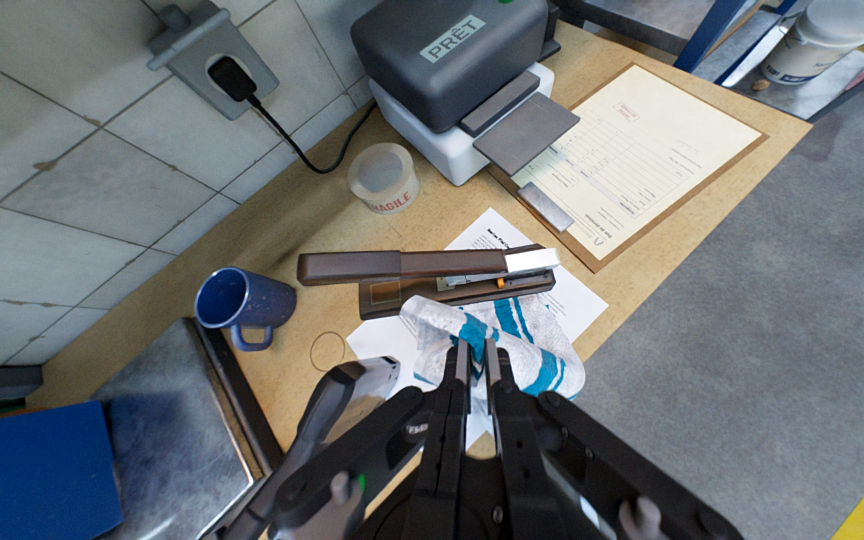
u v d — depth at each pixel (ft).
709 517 0.214
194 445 1.042
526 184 1.281
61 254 1.267
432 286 1.204
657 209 1.157
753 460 2.907
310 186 1.593
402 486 0.260
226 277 1.177
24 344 1.419
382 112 1.555
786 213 3.647
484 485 0.255
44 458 0.942
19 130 0.954
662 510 0.224
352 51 1.508
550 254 1.035
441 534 0.199
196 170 1.399
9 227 1.098
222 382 1.170
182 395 1.121
